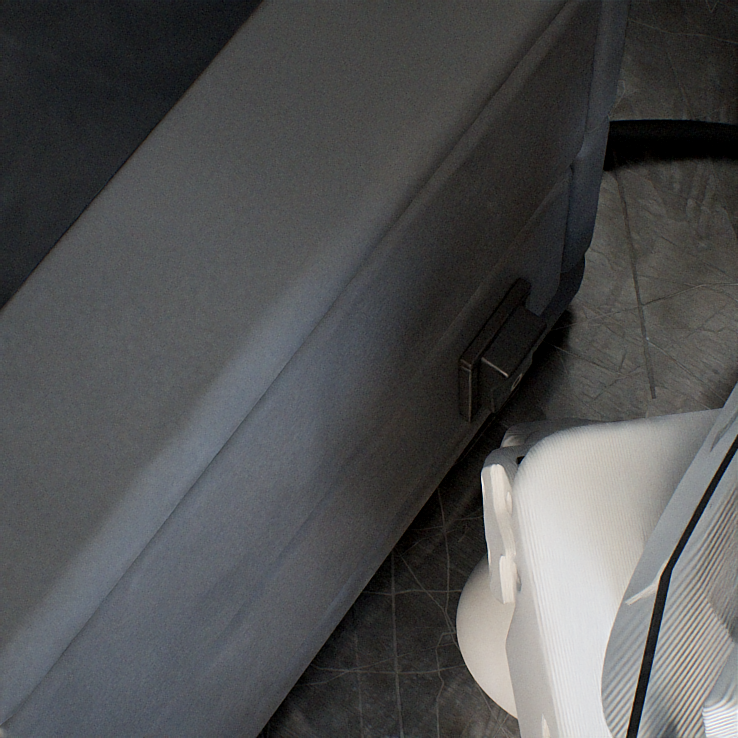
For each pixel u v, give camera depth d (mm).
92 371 210
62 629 200
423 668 330
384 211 219
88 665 212
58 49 228
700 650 177
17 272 215
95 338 212
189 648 247
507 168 254
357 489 281
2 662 197
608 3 255
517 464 237
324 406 239
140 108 224
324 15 229
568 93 260
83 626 208
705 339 354
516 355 295
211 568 235
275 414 222
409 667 330
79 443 207
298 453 241
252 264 215
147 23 229
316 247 215
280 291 213
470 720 326
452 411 310
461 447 333
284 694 317
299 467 245
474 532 340
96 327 213
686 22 385
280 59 227
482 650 300
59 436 207
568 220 314
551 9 232
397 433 284
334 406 244
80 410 208
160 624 229
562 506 223
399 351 257
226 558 238
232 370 210
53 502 204
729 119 374
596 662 218
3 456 206
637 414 348
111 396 209
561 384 352
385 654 332
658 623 176
